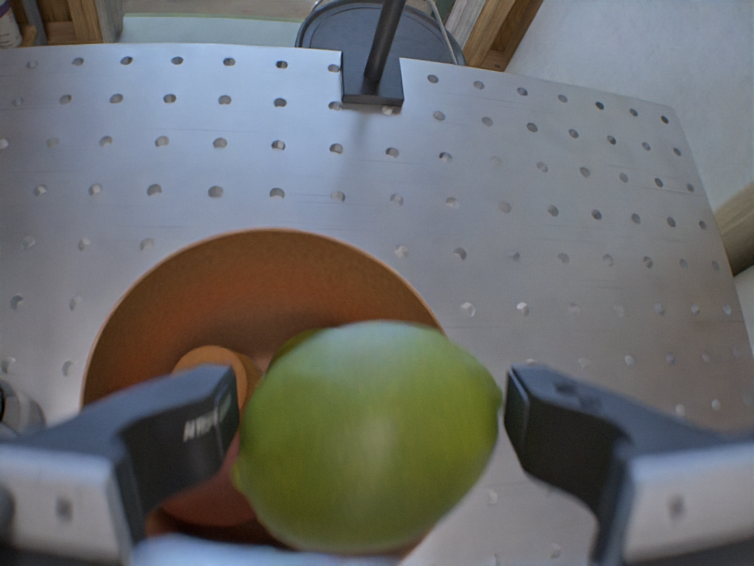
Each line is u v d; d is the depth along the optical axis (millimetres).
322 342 137
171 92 476
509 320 459
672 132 615
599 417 108
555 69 1208
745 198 691
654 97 871
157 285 268
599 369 460
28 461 65
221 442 123
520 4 1426
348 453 114
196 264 280
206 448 119
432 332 143
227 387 131
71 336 373
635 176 565
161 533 254
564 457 116
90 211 414
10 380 349
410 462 115
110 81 467
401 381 121
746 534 68
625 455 72
